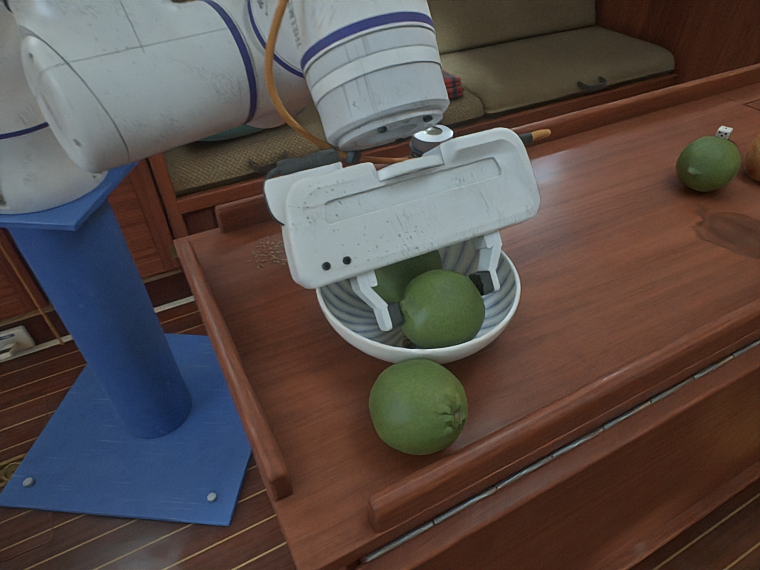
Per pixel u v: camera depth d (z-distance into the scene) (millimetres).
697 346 395
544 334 441
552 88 1803
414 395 320
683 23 1946
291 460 355
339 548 311
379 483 342
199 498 1089
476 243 410
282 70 415
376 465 352
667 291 481
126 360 1026
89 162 370
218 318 419
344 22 326
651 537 725
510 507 348
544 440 357
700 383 423
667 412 402
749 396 490
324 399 393
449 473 317
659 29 2035
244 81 406
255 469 1151
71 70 334
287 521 324
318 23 334
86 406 1269
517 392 396
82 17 339
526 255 524
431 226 373
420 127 392
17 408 1282
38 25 339
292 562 1003
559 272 503
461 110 1670
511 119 1745
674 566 990
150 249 1416
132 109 359
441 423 317
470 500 350
